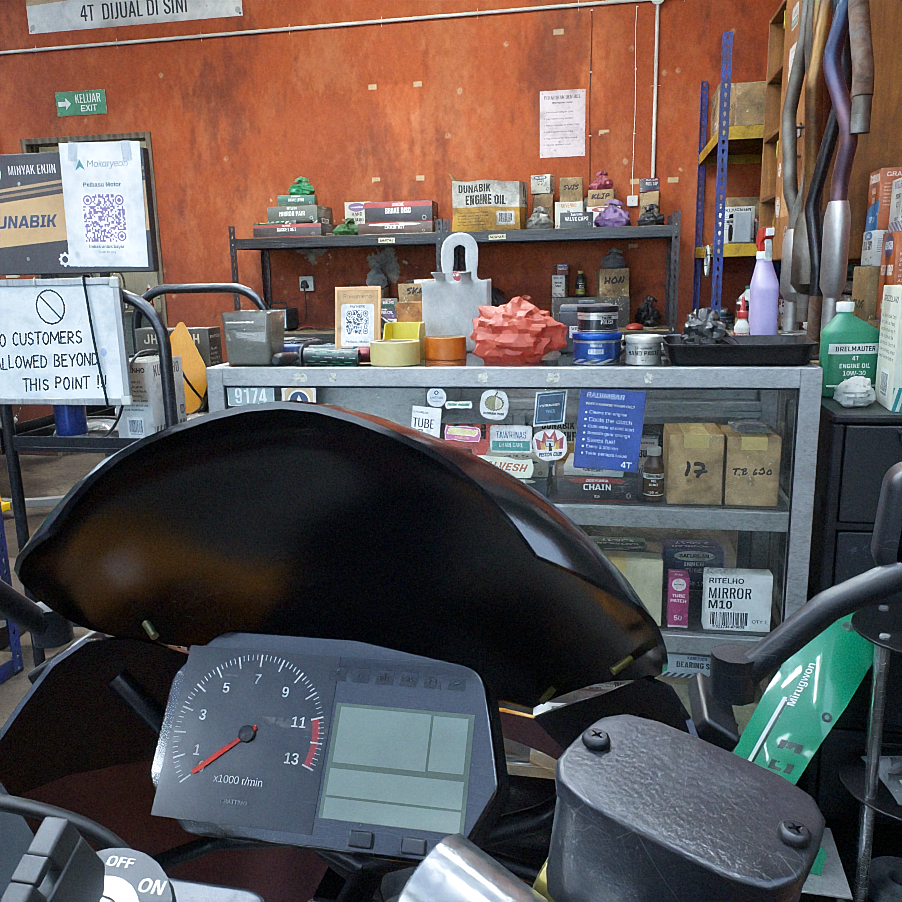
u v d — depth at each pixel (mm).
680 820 200
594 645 480
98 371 1677
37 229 1629
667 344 1615
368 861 463
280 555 512
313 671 413
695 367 1593
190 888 259
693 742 230
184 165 5174
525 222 4592
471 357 2107
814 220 2296
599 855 205
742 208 3907
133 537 445
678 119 4582
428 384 1695
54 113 5266
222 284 2161
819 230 2296
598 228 4335
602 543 1980
